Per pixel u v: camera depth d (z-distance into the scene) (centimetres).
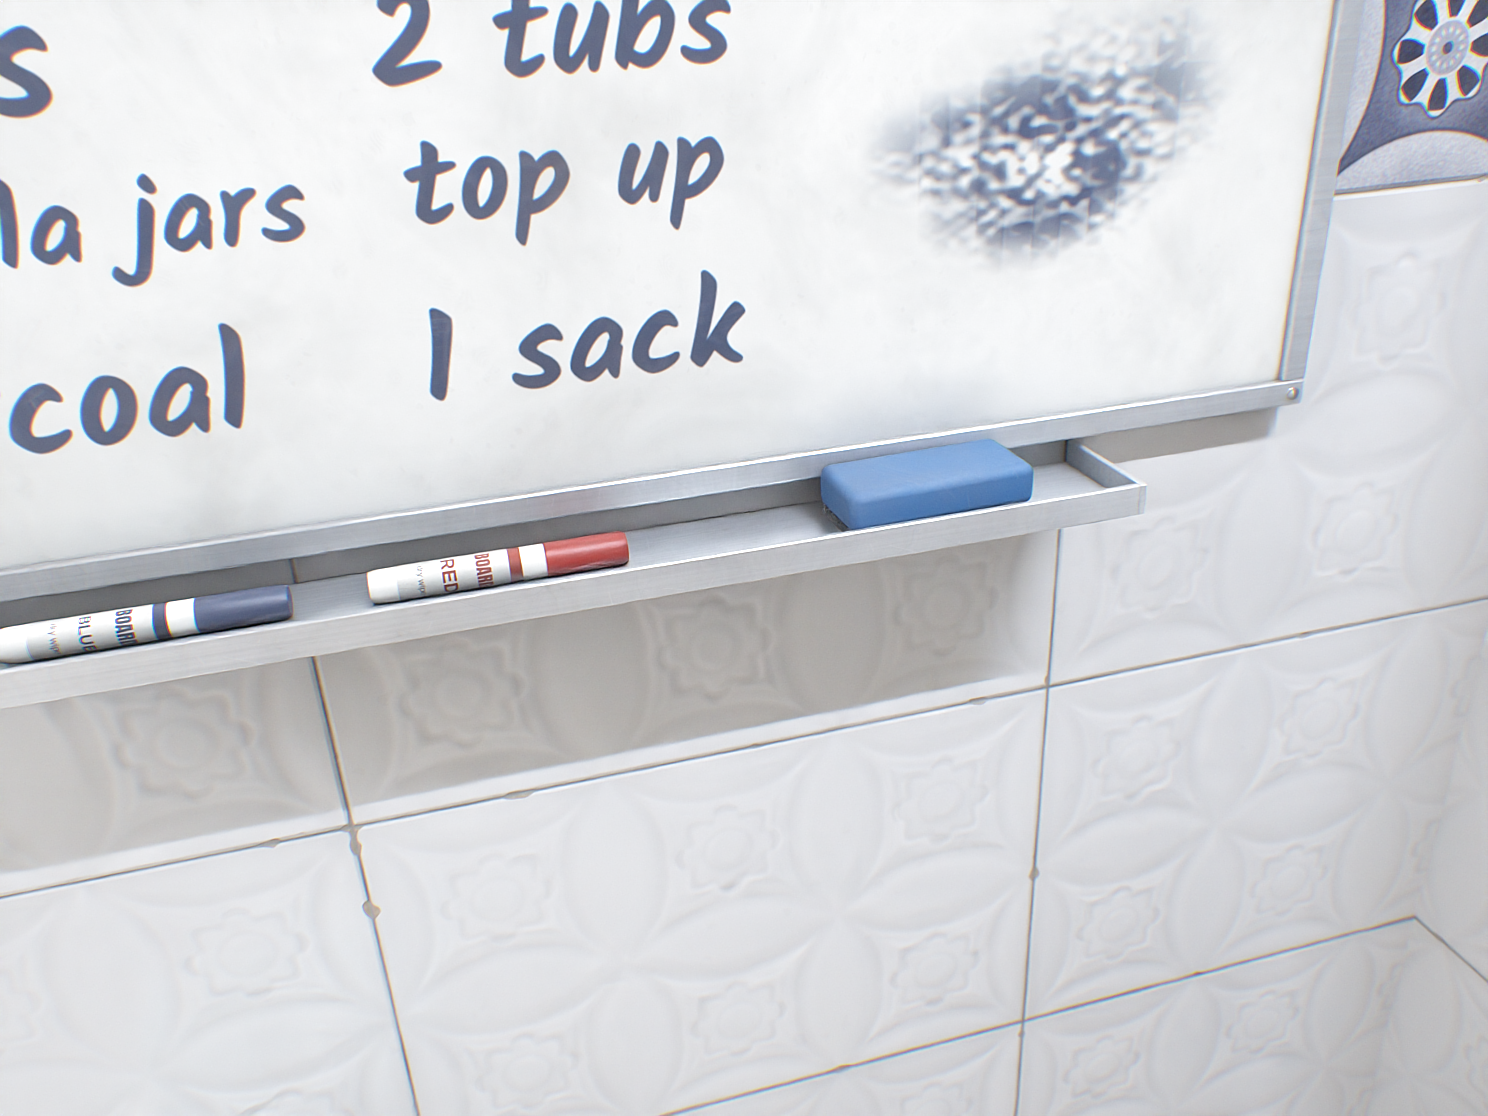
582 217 56.9
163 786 64.3
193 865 66.7
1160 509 74.3
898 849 80.0
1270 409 73.4
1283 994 97.3
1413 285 72.5
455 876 71.6
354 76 52.0
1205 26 61.2
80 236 51.7
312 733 65.4
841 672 72.9
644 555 62.2
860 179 59.7
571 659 67.7
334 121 52.5
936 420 66.3
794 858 77.9
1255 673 82.0
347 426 58.0
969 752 78.2
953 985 86.7
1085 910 87.1
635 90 55.2
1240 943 93.2
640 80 55.1
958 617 73.6
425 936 72.7
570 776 70.8
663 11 54.2
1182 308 67.5
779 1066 85.3
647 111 55.7
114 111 50.2
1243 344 69.6
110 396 54.6
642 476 62.7
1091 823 83.7
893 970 84.4
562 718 69.1
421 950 73.1
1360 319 72.5
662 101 55.7
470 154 54.5
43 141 49.9
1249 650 81.0
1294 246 67.8
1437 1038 97.3
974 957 86.1
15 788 62.2
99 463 55.6
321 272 54.8
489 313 57.6
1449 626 85.2
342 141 52.9
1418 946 97.8
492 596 56.2
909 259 62.1
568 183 56.1
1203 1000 94.9
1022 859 83.4
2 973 66.3
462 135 54.1
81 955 67.1
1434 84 67.4
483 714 67.6
